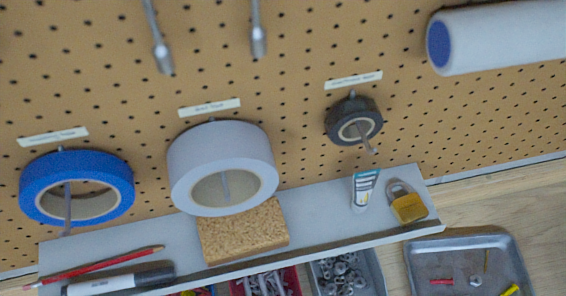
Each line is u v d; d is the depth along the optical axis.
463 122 0.690
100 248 0.692
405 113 0.637
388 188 0.724
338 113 0.566
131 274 0.658
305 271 0.890
